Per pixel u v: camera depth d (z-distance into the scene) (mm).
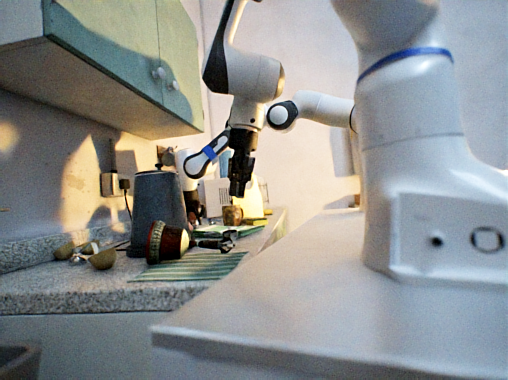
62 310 408
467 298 198
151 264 519
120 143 1075
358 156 935
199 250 646
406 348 146
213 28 2379
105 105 807
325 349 152
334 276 277
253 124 613
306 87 2207
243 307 221
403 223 259
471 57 2009
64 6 501
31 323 416
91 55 559
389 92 279
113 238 948
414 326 167
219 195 1711
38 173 716
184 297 376
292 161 2191
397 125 274
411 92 268
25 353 271
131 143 1149
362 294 224
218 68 496
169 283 399
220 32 493
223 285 282
